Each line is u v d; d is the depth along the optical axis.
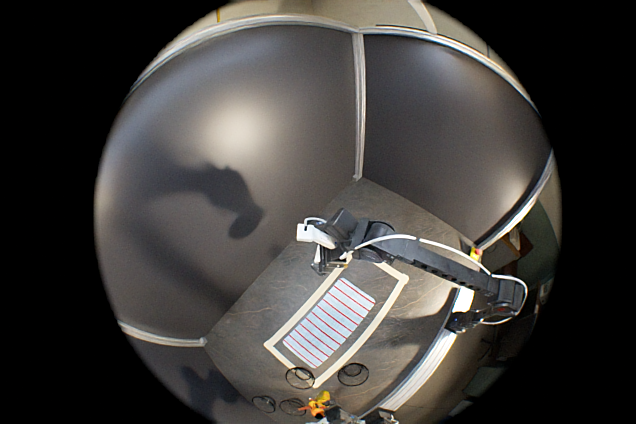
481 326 0.685
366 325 0.571
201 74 0.129
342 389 0.368
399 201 0.949
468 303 0.466
